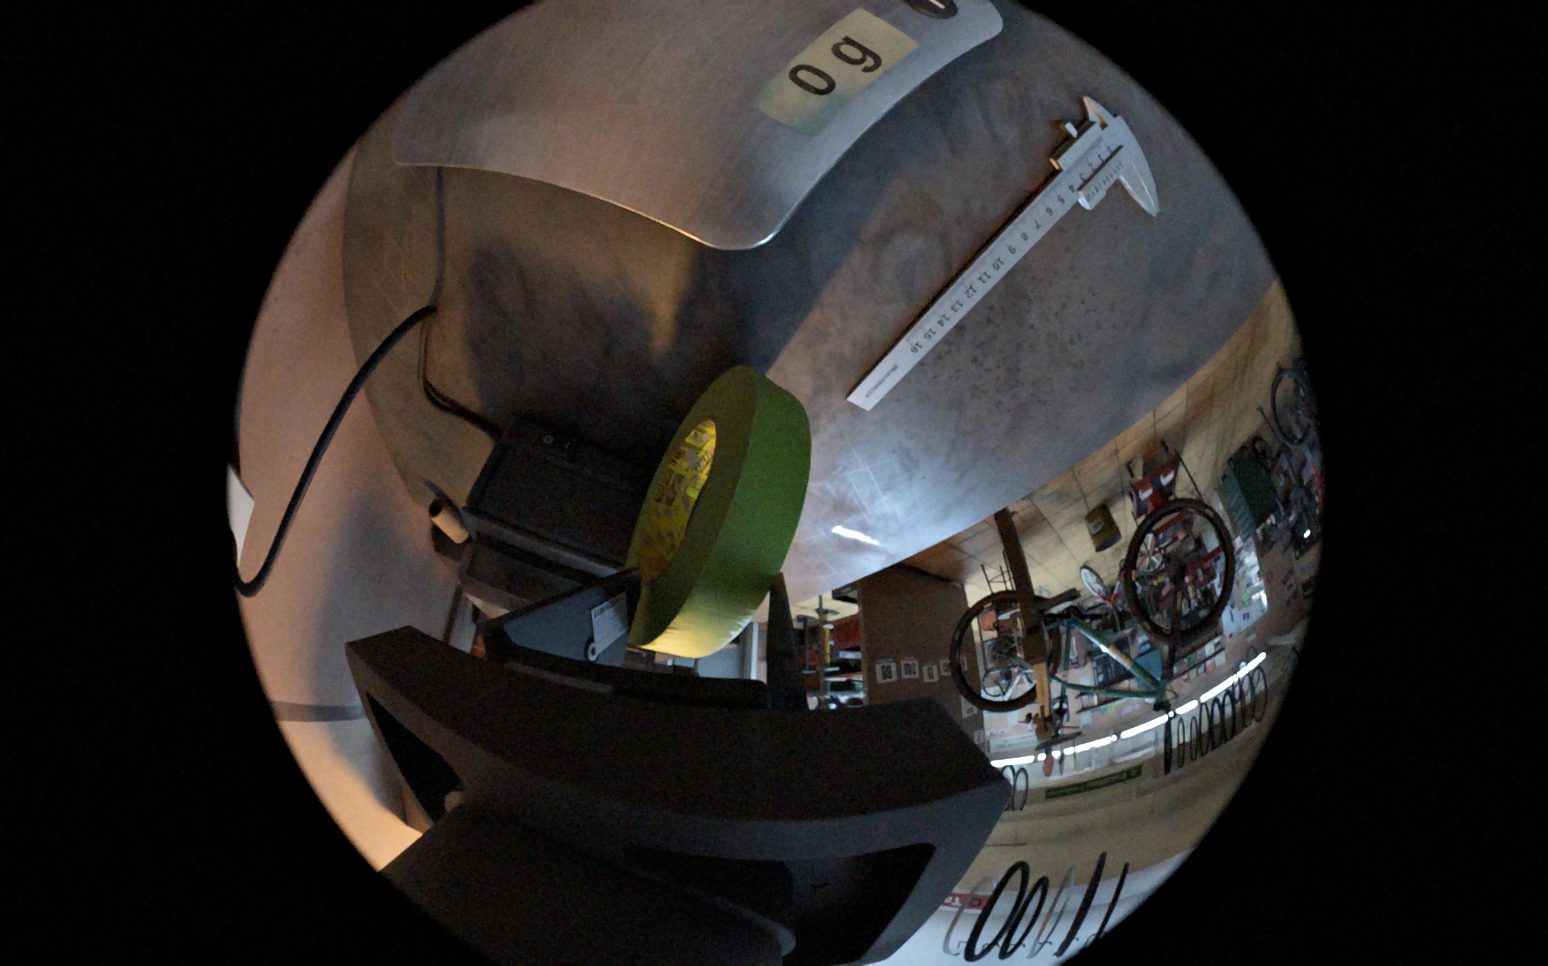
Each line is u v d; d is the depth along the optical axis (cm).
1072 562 266.9
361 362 11.1
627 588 11.1
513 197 7.6
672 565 11.2
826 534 30.7
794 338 15.2
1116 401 15.3
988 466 22.2
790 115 5.9
